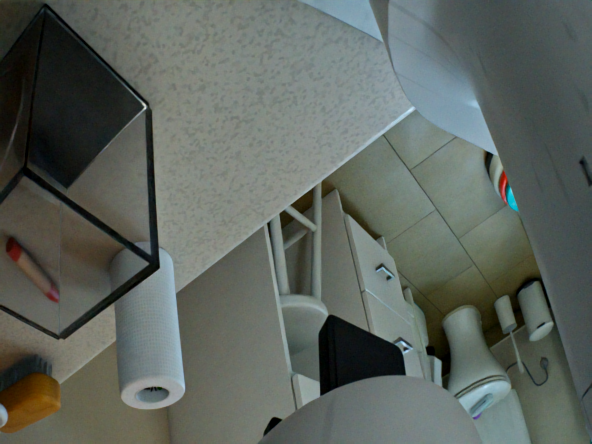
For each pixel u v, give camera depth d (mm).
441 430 77
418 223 2304
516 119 133
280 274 1540
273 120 309
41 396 407
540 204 126
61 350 430
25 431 997
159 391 346
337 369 107
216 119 297
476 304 3099
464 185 2189
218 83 280
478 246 2595
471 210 2341
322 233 1973
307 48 278
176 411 1395
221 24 254
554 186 119
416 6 159
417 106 191
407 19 162
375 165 1958
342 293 1856
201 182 330
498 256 2735
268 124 310
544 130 122
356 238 1924
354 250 1883
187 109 286
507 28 133
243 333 1336
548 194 122
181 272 391
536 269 3003
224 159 321
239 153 320
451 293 2891
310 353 1862
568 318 120
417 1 158
